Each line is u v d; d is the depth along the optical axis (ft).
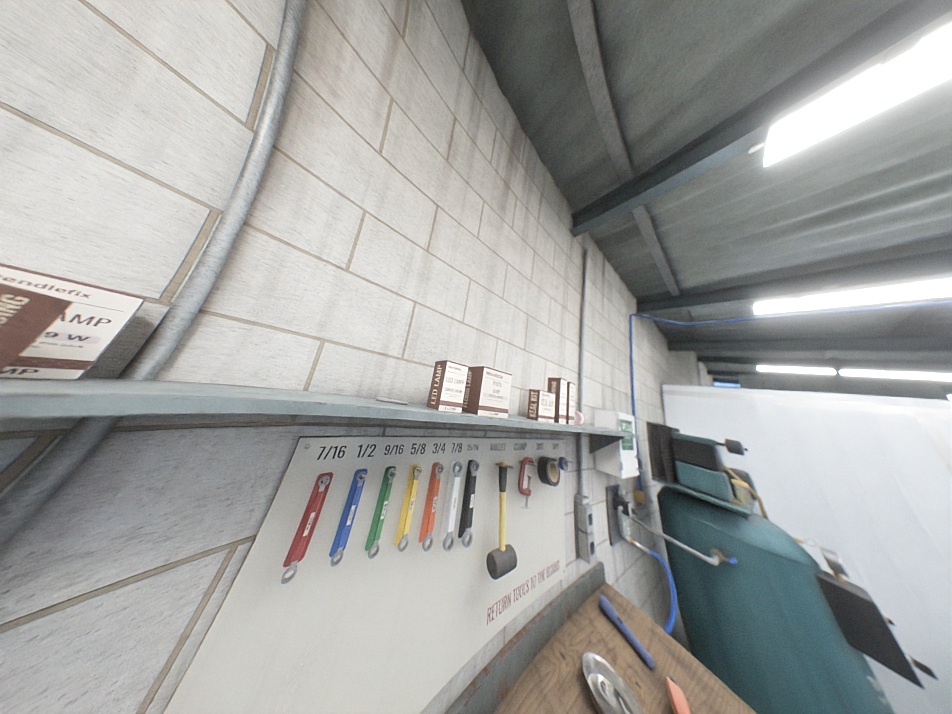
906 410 6.341
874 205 4.505
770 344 9.040
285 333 1.531
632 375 6.412
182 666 1.296
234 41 1.618
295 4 1.768
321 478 1.498
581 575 3.722
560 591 3.312
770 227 4.931
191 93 1.465
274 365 1.483
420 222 2.324
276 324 1.508
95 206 1.233
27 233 1.154
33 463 1.111
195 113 1.456
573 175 4.261
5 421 1.093
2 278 0.948
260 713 1.415
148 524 1.223
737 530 4.532
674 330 9.923
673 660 3.224
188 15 1.527
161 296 1.276
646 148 3.799
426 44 2.597
